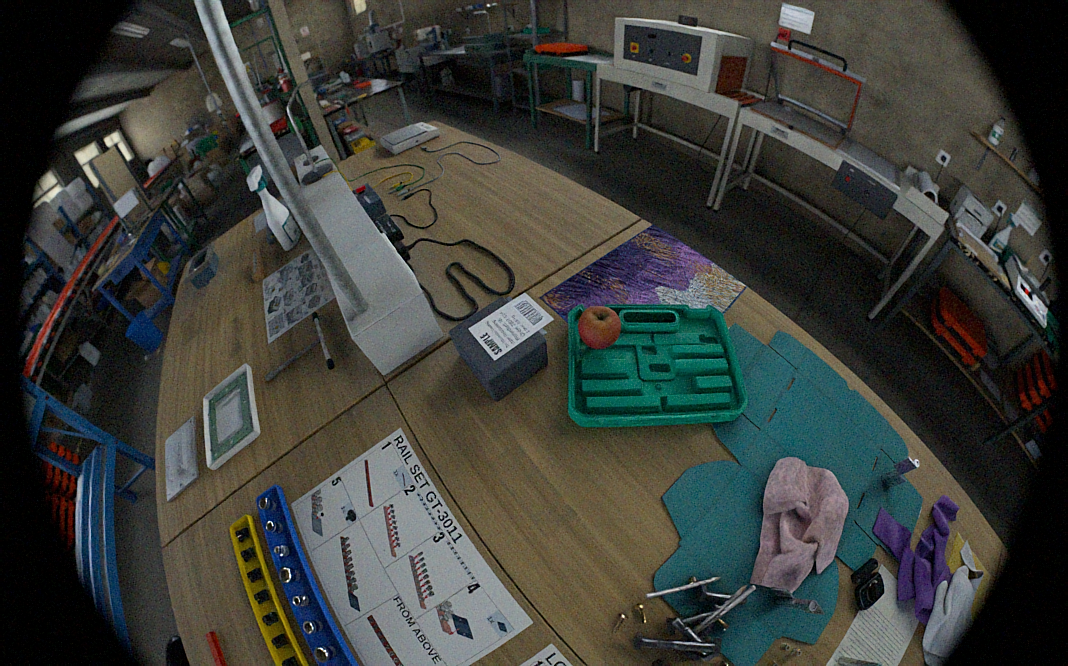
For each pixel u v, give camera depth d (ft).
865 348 4.451
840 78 4.116
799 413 1.479
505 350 1.589
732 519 1.225
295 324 2.138
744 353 1.743
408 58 14.957
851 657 0.652
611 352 1.769
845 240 6.159
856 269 5.681
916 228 4.022
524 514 1.351
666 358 1.702
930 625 0.511
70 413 1.799
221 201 11.402
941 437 3.105
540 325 1.665
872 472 1.188
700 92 5.357
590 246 2.381
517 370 1.612
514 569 1.204
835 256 5.957
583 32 8.643
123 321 6.861
